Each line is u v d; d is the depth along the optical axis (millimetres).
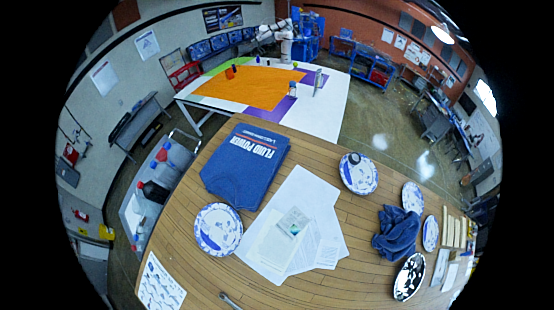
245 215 443
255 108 874
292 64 1356
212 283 299
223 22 2355
